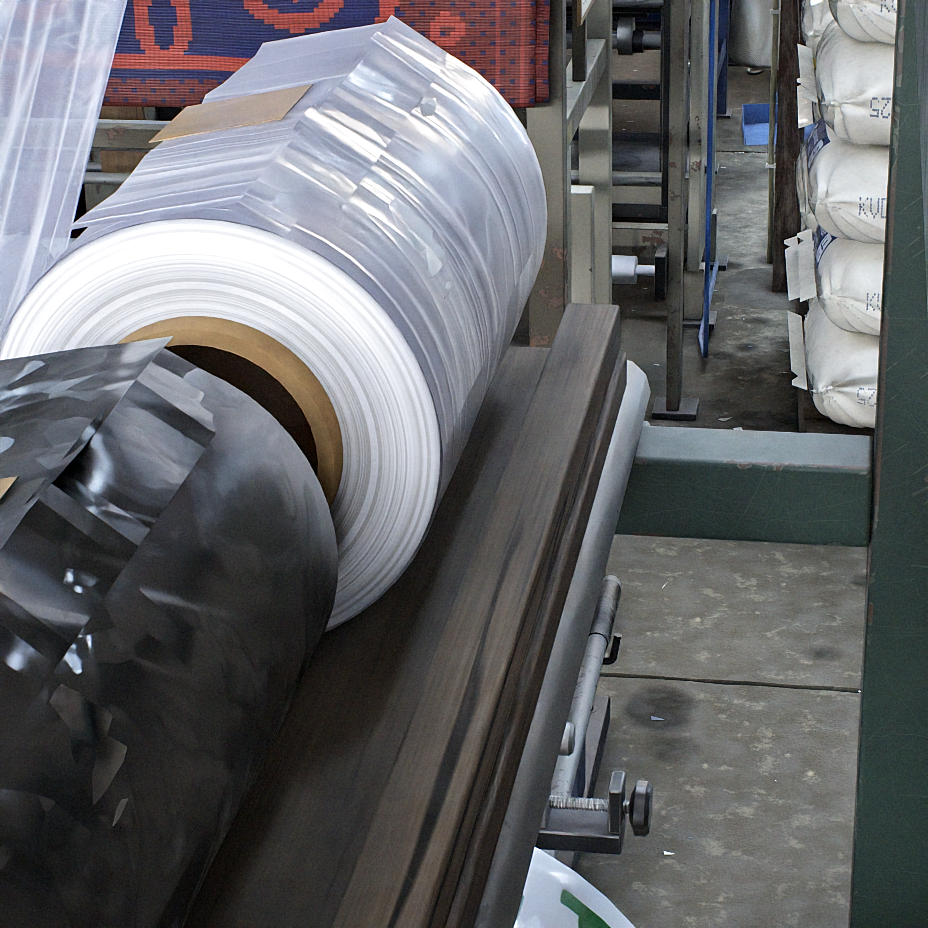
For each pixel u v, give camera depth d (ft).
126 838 1.657
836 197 11.450
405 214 2.532
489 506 2.822
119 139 10.414
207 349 2.797
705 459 3.364
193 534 1.957
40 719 1.648
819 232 12.191
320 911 2.042
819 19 12.616
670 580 11.581
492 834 2.194
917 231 3.163
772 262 16.082
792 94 14.937
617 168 16.879
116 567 1.845
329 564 2.210
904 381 3.254
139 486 1.956
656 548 11.923
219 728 1.851
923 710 3.460
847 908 8.940
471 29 9.697
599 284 12.233
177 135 2.638
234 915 2.039
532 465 2.760
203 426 2.100
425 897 1.936
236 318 2.345
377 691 2.404
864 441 3.409
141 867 1.668
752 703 10.422
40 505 1.842
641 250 14.809
